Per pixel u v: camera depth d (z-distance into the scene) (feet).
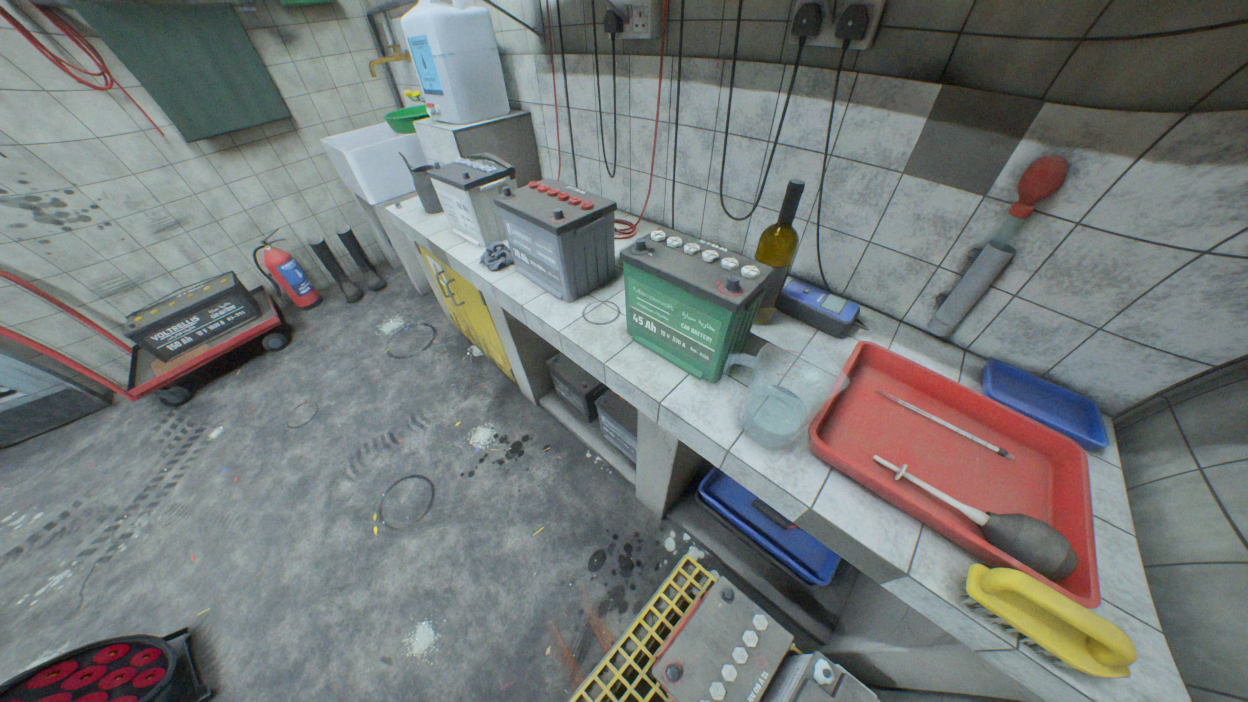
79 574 3.095
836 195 2.306
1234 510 1.150
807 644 2.757
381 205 5.342
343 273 6.629
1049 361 1.870
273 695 2.488
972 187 1.753
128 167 4.197
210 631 2.788
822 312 2.310
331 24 5.080
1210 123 1.130
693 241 2.022
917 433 1.771
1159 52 1.139
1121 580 1.192
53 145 3.715
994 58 1.435
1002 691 1.369
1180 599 1.131
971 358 2.154
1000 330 1.998
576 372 4.097
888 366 2.035
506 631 2.922
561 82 3.434
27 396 4.158
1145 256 1.379
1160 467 1.420
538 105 3.860
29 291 4.042
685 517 3.498
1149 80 1.176
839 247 2.487
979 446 1.687
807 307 2.366
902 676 1.945
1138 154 1.258
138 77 3.750
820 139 2.182
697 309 1.807
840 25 1.644
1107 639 0.898
